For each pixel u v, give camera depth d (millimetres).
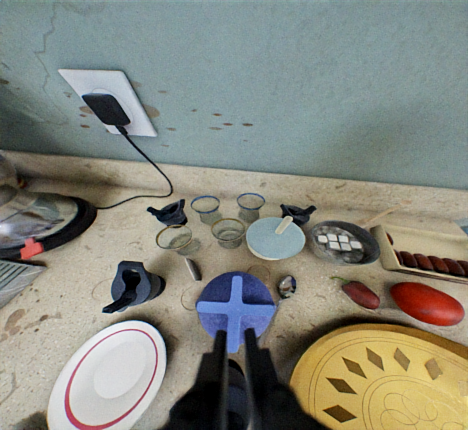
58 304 207
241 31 127
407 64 131
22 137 284
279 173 277
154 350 168
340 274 240
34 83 189
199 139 233
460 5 103
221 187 327
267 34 126
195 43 137
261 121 194
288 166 258
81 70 163
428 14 107
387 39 120
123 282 180
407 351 176
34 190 372
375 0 105
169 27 130
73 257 254
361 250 245
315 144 213
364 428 139
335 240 244
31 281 226
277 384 55
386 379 160
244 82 159
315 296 218
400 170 234
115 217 316
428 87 142
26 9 132
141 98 188
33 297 212
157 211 260
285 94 163
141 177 335
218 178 299
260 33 126
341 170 250
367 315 203
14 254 236
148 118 208
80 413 139
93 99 171
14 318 195
